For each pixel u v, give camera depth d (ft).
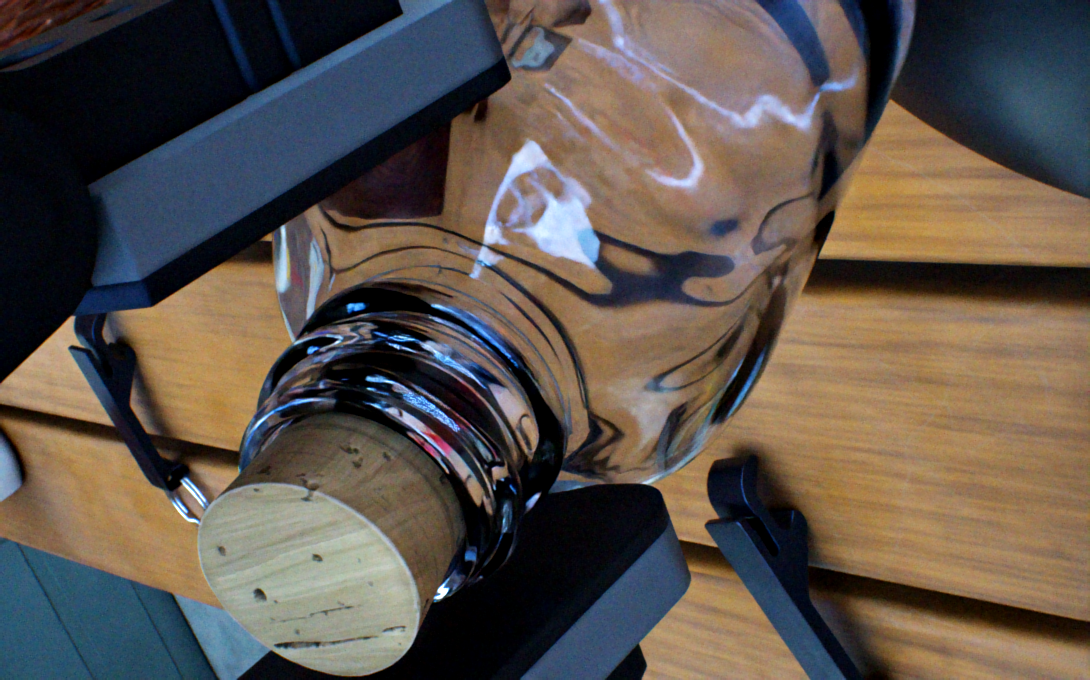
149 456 1.949
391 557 0.379
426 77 0.396
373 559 0.381
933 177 1.017
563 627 0.419
